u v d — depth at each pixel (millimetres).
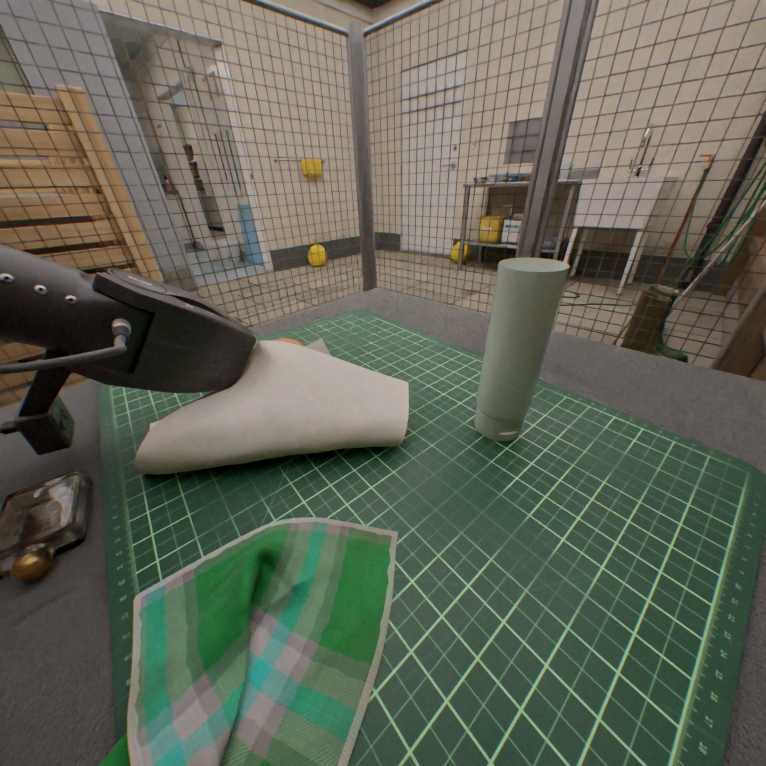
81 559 222
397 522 235
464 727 145
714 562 203
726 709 147
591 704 150
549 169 1191
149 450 254
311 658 167
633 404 352
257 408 272
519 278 221
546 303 226
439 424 329
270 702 154
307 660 167
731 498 243
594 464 276
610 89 2571
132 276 256
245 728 146
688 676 158
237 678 156
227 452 261
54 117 1023
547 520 232
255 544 214
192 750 135
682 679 157
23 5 1932
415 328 559
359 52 1537
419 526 231
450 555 213
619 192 2364
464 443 304
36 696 161
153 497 261
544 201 1260
